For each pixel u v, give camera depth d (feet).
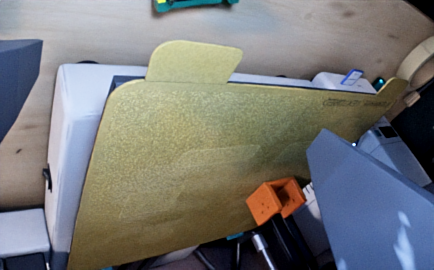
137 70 0.716
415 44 1.357
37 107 0.754
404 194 0.212
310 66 1.144
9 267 0.880
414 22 1.192
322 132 0.310
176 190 0.690
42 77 0.691
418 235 0.195
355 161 0.259
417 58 1.375
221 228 1.112
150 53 0.789
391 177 0.224
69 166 0.673
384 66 1.401
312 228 2.015
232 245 2.649
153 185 0.625
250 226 1.280
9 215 0.962
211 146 0.596
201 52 0.391
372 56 1.276
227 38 0.860
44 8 0.561
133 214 0.700
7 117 0.193
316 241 1.990
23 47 0.182
